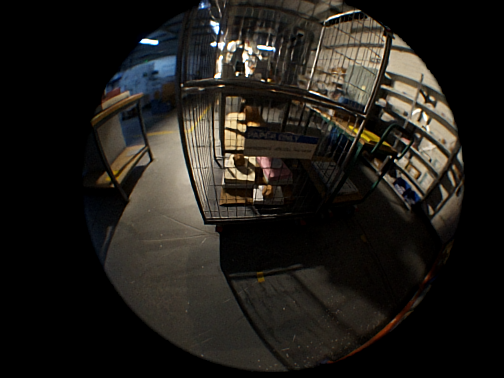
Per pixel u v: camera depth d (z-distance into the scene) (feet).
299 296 2.242
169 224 2.852
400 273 2.556
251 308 1.941
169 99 9.440
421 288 1.586
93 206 2.032
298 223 3.369
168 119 7.961
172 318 1.309
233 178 3.171
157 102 8.217
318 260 2.931
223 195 3.063
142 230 2.458
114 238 1.901
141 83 14.523
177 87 0.984
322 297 2.237
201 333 1.287
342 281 2.532
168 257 2.262
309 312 1.972
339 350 1.145
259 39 19.779
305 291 2.335
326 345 1.320
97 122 1.180
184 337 1.073
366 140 2.321
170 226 2.822
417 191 5.096
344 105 1.494
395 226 4.062
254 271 2.548
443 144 2.687
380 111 7.035
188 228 2.934
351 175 6.171
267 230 3.374
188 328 1.277
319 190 3.693
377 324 1.481
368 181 6.116
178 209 3.242
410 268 2.629
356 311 1.906
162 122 7.472
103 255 1.362
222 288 2.136
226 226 3.234
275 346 1.349
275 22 11.027
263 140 1.637
